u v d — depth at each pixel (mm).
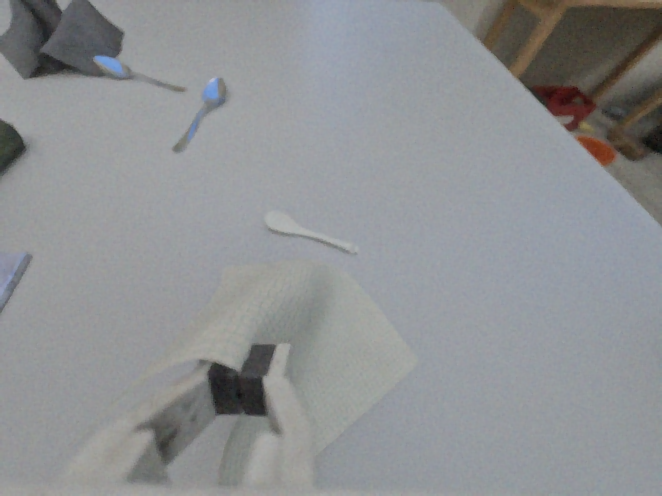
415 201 348
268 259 289
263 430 151
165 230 303
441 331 256
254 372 71
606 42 1767
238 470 132
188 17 636
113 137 385
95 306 252
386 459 201
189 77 487
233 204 329
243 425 108
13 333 235
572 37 1715
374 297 272
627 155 1840
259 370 72
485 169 390
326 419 210
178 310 254
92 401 211
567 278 296
